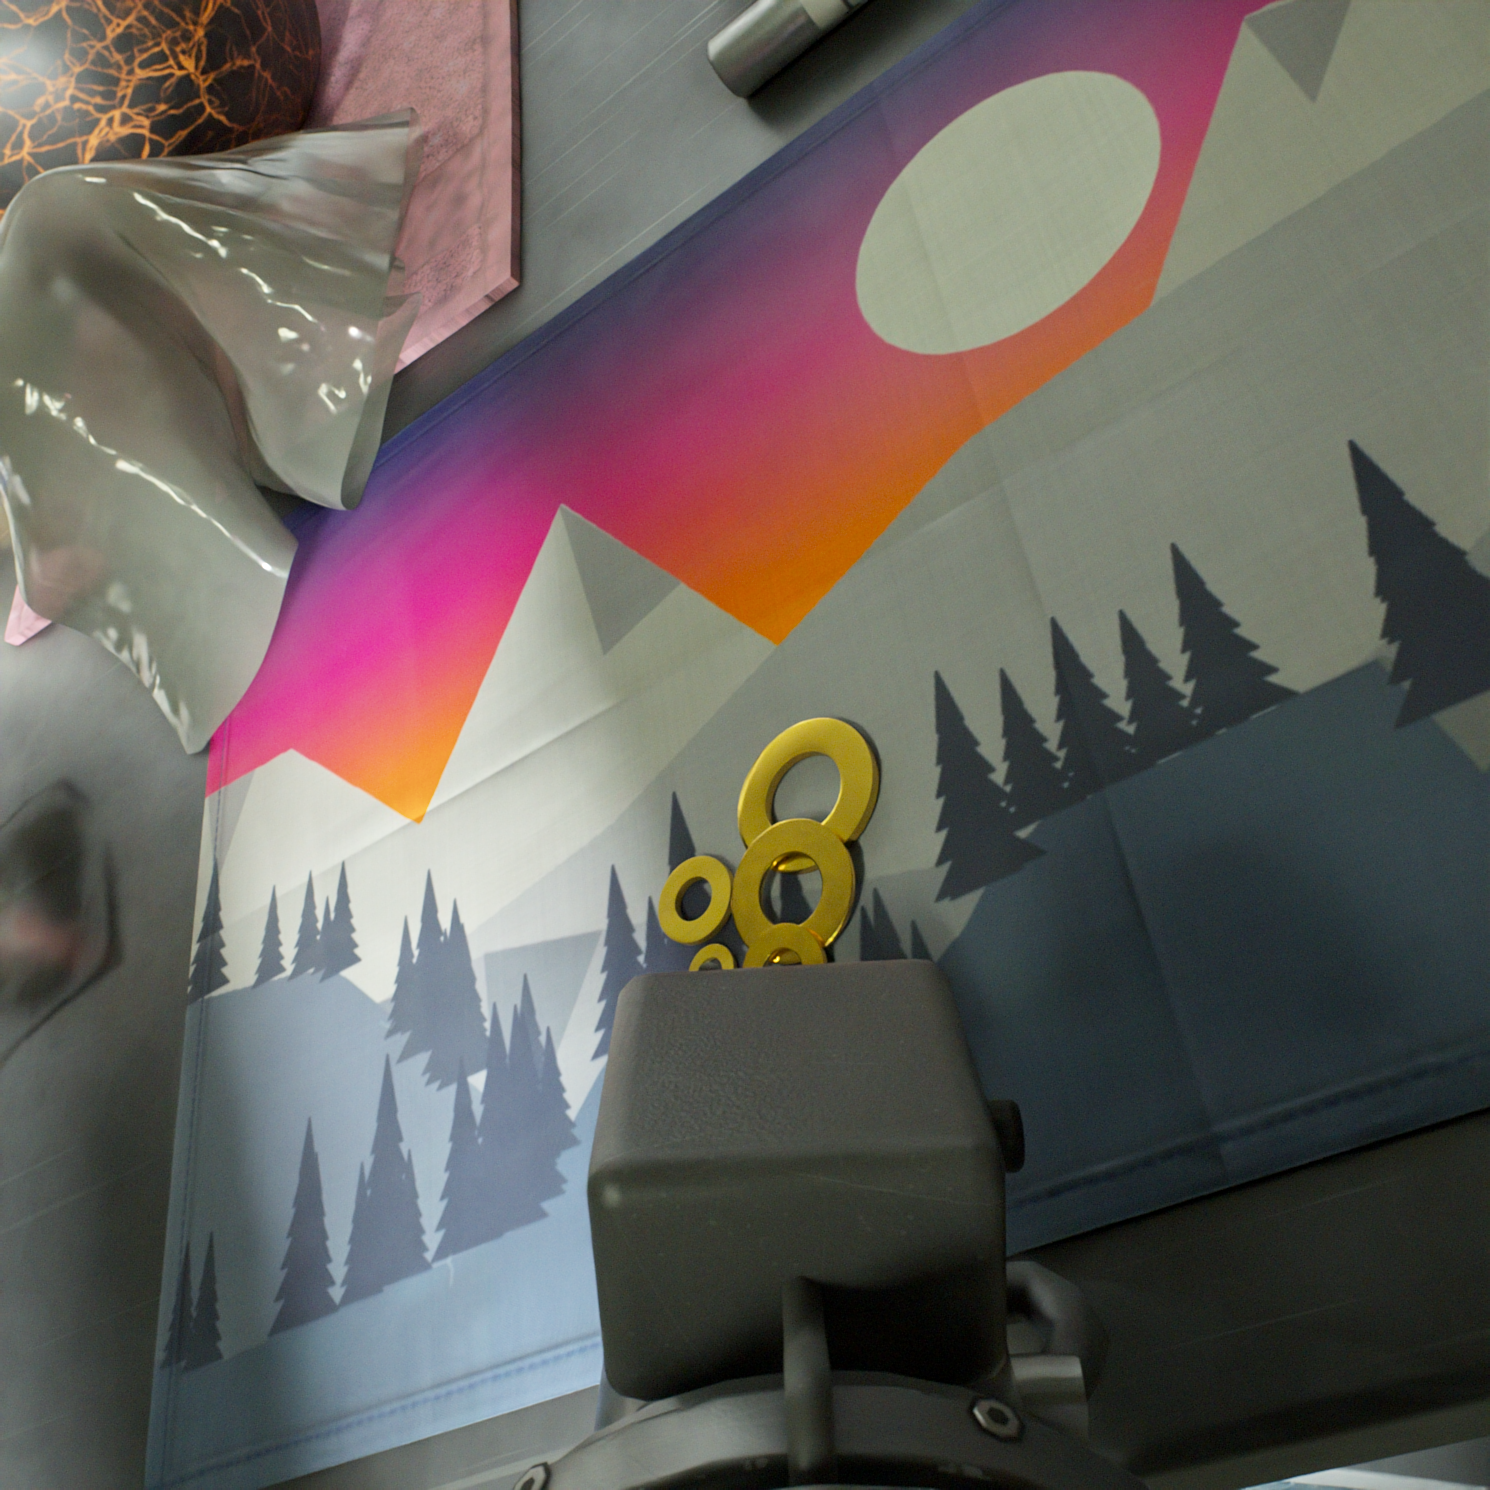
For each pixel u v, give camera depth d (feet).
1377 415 0.724
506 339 1.271
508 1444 0.797
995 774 0.776
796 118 1.140
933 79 1.048
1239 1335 0.598
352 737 1.159
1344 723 0.671
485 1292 0.844
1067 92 0.957
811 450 0.967
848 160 1.070
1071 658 0.776
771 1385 0.338
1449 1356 0.551
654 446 1.073
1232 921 0.665
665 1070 0.399
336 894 1.087
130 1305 1.046
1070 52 0.971
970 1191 0.355
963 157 0.994
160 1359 0.995
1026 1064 0.698
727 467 1.013
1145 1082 0.659
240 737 1.263
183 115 1.526
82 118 1.478
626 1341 0.367
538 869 0.963
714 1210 0.356
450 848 1.028
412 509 1.243
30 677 1.594
